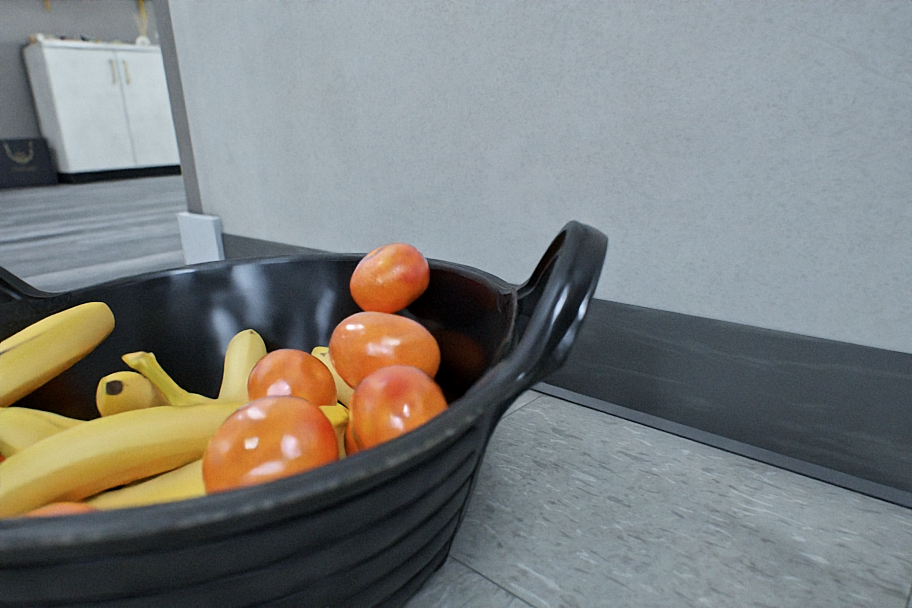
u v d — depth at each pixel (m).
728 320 0.467
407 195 0.682
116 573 0.204
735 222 0.446
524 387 0.299
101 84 3.896
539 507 0.422
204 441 0.348
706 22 0.427
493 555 0.377
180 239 1.606
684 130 0.455
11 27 3.874
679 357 0.498
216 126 0.943
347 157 0.739
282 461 0.294
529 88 0.539
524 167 0.563
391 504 0.248
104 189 3.403
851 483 0.424
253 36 0.815
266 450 0.296
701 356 0.485
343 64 0.703
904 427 0.400
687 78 0.445
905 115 0.364
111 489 0.449
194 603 0.224
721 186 0.447
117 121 3.996
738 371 0.467
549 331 0.283
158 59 4.116
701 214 0.462
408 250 0.487
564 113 0.521
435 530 0.305
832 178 0.397
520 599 0.342
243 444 0.300
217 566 0.214
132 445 0.319
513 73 0.547
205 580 0.218
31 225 2.031
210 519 0.189
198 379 0.544
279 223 0.884
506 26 0.540
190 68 0.956
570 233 0.314
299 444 0.300
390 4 0.630
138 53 4.022
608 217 0.516
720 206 0.451
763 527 0.391
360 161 0.724
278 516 0.211
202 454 0.352
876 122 0.374
